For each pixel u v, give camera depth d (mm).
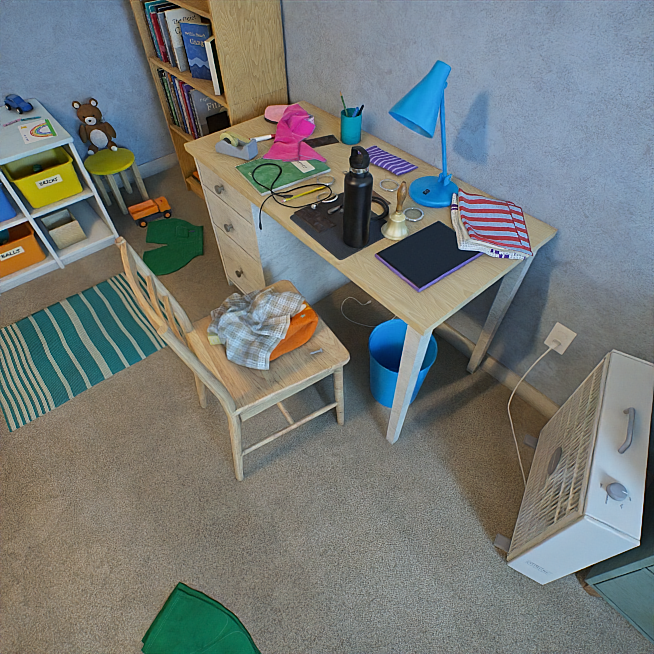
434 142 1413
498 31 1082
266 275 1702
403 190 1101
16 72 2099
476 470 1520
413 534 1387
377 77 1460
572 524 947
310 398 1721
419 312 1017
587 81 988
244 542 1379
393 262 1115
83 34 2181
